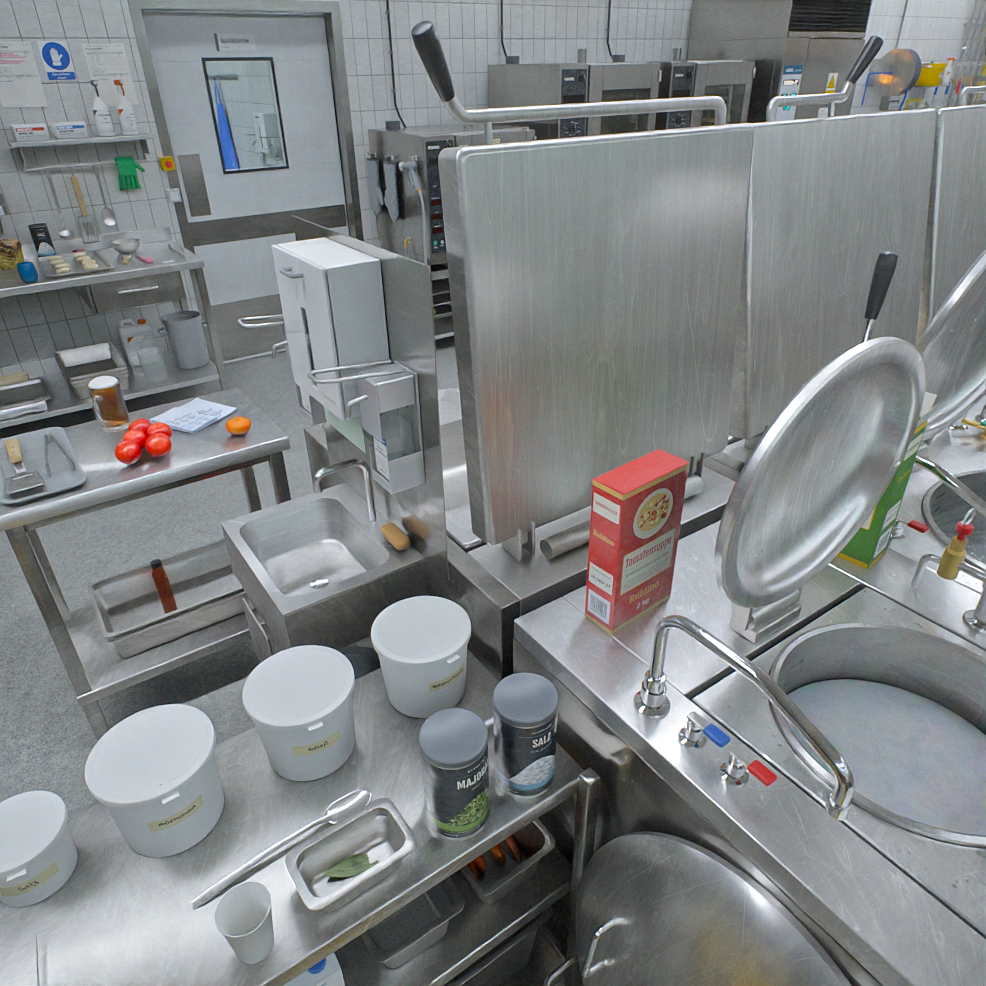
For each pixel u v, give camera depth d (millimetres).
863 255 1918
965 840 943
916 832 962
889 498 1374
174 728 1144
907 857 934
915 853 938
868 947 845
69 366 4335
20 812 1079
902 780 1156
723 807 1001
